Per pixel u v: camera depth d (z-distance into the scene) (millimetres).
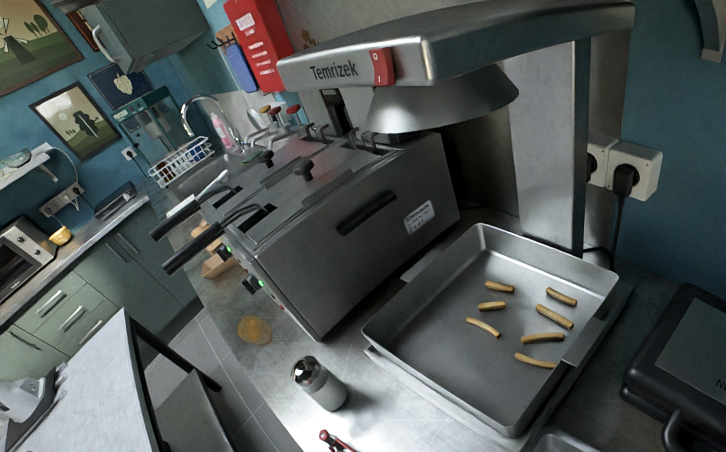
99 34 610
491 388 482
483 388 482
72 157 975
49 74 716
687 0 275
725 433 380
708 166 432
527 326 538
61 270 934
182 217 437
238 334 588
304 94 540
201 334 1756
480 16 159
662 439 399
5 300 817
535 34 182
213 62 898
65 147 924
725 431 379
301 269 464
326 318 550
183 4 601
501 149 613
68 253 979
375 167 497
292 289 465
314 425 483
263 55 633
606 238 649
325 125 578
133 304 1373
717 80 334
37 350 932
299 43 611
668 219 540
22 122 710
